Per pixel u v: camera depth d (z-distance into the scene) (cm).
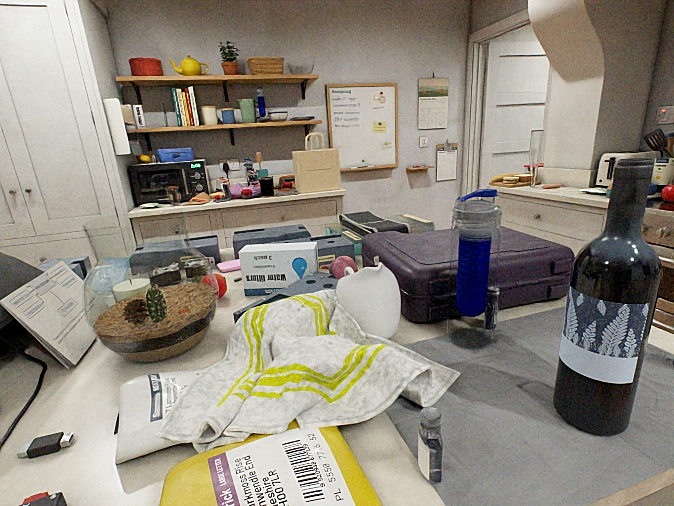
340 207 262.6
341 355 45.8
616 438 40.2
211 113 258.3
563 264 69.2
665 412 43.4
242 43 266.2
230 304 81.3
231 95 273.3
